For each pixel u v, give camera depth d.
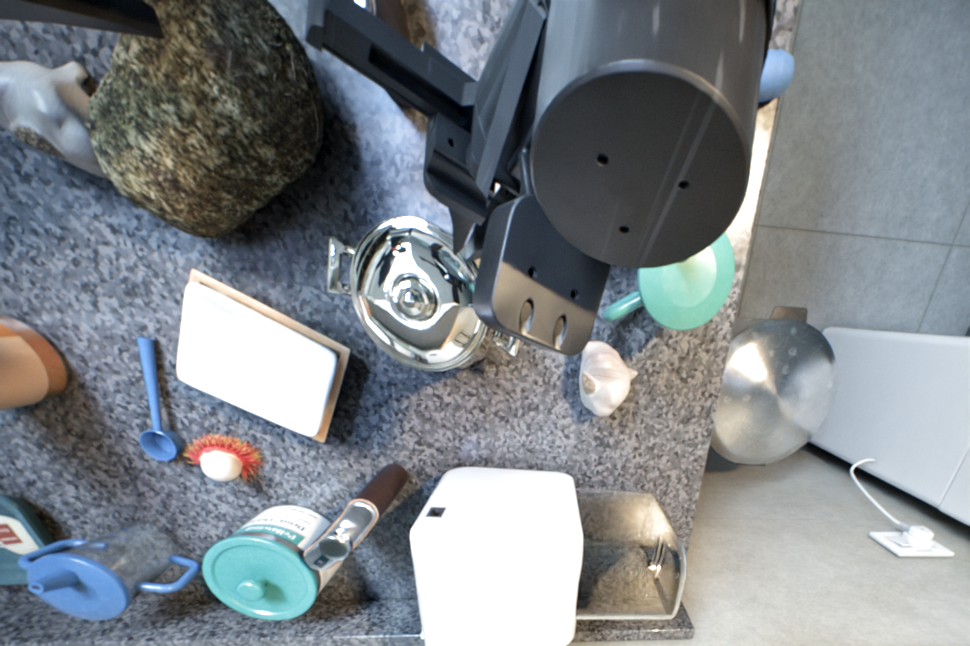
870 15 0.960
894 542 0.824
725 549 0.779
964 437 0.840
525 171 0.166
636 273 0.403
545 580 0.333
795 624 0.598
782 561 0.753
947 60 1.012
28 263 0.355
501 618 0.348
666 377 0.454
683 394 0.465
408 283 0.282
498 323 0.166
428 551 0.318
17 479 0.439
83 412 0.414
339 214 0.359
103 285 0.367
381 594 0.556
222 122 0.267
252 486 0.468
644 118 0.100
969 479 0.830
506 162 0.181
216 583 0.430
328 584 0.540
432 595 0.332
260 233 0.360
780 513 0.942
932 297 1.276
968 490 0.832
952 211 1.169
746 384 0.845
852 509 0.989
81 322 0.378
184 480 0.457
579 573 0.348
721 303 0.342
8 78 0.272
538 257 0.162
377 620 0.521
